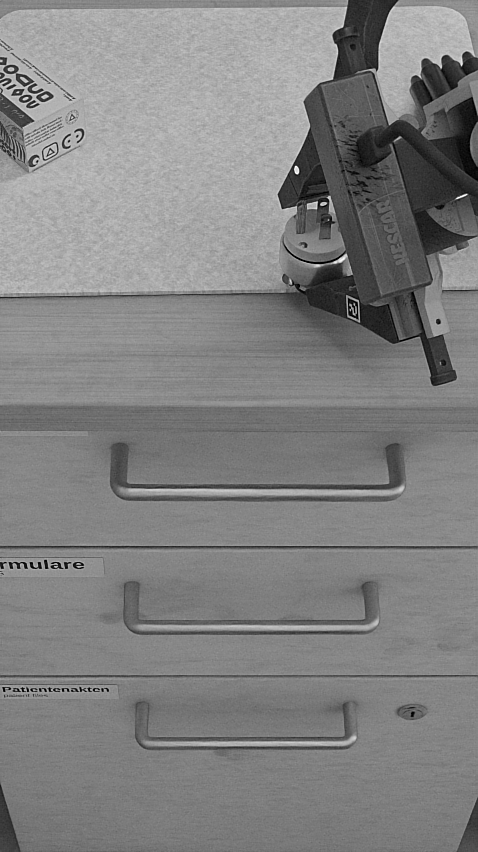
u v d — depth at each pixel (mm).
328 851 1282
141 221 792
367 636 960
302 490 761
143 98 863
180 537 858
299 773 1142
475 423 726
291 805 1195
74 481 810
